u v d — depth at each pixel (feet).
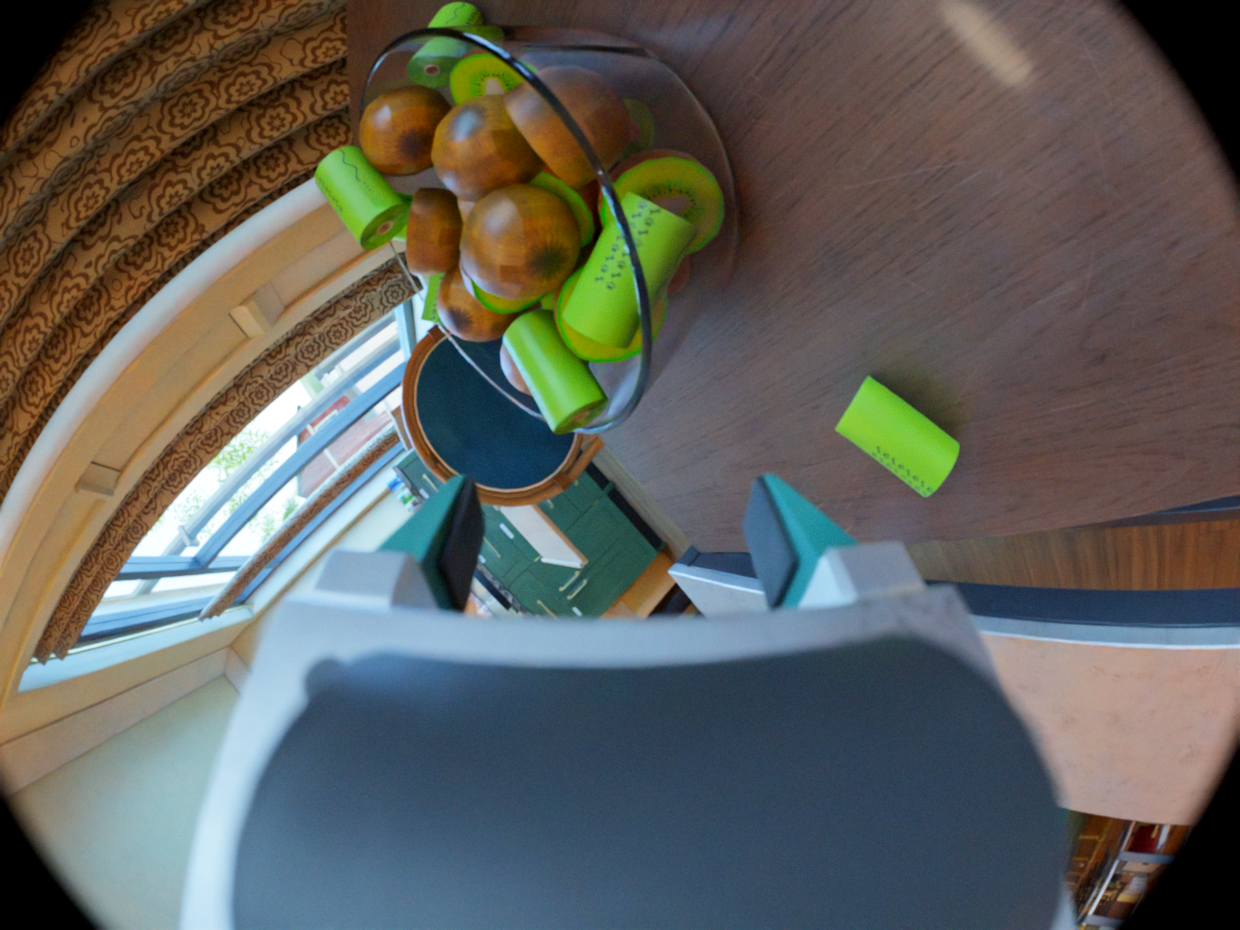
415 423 2.577
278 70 0.904
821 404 0.798
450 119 0.483
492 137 0.486
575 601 8.084
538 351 0.728
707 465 1.249
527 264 0.563
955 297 0.462
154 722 3.401
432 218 0.673
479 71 0.483
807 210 0.551
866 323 0.610
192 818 2.682
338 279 2.307
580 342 0.709
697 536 1.616
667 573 9.416
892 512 0.821
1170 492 0.260
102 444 1.270
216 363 1.901
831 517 0.989
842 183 0.479
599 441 2.789
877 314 0.584
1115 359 0.290
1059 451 0.436
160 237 1.088
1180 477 0.236
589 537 8.399
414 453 7.570
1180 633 0.271
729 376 0.942
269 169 1.345
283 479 4.856
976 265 0.406
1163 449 0.258
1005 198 0.314
